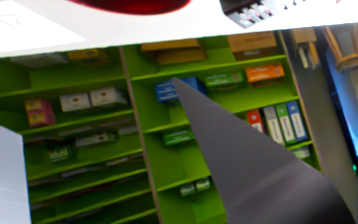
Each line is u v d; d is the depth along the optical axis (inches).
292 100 61.29
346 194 86.86
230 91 68.73
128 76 48.40
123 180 47.86
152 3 6.43
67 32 9.54
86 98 49.37
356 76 87.83
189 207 58.13
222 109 2.41
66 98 48.10
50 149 50.80
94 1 5.66
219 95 67.45
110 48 54.78
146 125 49.55
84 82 46.57
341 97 104.98
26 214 2.14
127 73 48.44
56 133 46.51
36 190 48.53
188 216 56.30
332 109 97.18
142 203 56.55
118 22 9.88
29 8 8.03
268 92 72.61
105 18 9.46
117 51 56.62
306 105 86.98
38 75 54.51
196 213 59.95
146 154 46.87
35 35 9.14
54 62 50.52
